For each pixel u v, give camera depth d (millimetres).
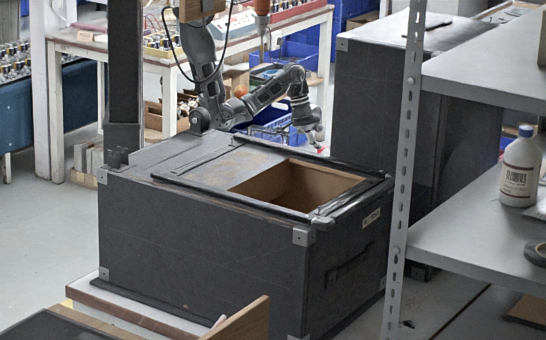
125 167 2725
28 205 5298
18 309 4349
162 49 4985
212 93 3276
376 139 2832
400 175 2174
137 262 2736
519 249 2199
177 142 2905
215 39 5224
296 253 2436
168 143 2897
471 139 2890
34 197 5389
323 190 2833
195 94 5455
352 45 2794
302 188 2870
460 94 2050
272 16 5515
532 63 2173
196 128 2965
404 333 2625
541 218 2315
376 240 2705
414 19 2059
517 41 2329
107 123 3199
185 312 2680
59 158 5498
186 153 2831
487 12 4126
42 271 4659
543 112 1963
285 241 2445
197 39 3183
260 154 2834
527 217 2346
